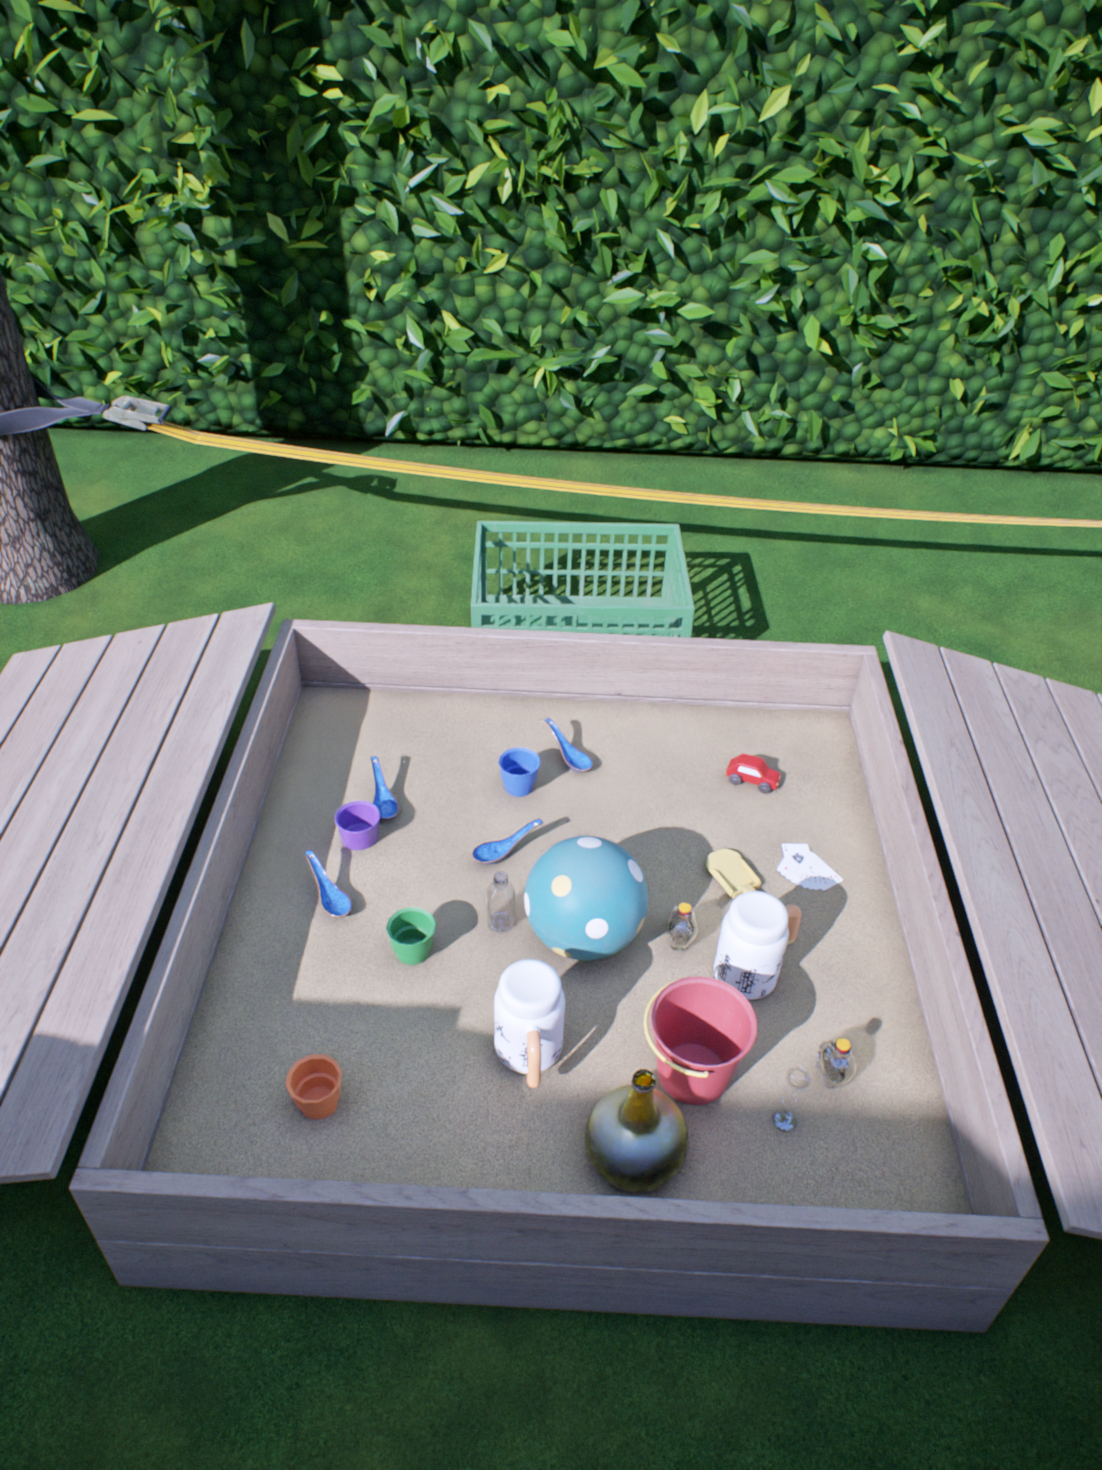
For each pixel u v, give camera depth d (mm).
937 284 3023
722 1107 1659
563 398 3226
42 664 2312
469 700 2348
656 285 3055
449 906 1929
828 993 1814
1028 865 1828
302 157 2865
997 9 2611
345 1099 1652
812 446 3350
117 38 2723
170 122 2839
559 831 2074
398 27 2684
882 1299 1494
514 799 2130
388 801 2110
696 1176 1580
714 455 3427
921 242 2954
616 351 3180
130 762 1965
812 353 3160
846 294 3050
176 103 2811
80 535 2855
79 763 2003
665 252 2997
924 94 2730
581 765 2199
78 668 2261
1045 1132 1432
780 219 2868
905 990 1827
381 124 2813
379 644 2288
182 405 3342
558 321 3131
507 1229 1406
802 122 2781
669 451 3409
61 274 3102
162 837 1785
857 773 2214
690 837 2070
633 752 2242
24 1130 1414
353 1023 1752
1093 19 2616
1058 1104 1473
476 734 2272
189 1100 1647
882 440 3323
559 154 2851
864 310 3076
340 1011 1766
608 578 2780
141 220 2999
